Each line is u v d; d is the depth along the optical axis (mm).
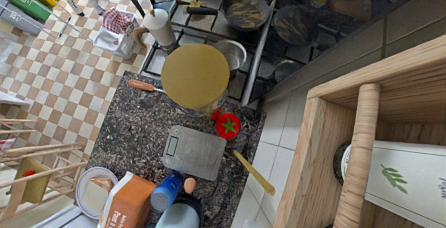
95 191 333
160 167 374
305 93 200
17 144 1251
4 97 1178
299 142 86
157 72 465
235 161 377
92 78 1353
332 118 80
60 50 1404
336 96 73
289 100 249
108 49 1141
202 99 109
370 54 110
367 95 52
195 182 344
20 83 1348
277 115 281
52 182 1183
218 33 487
